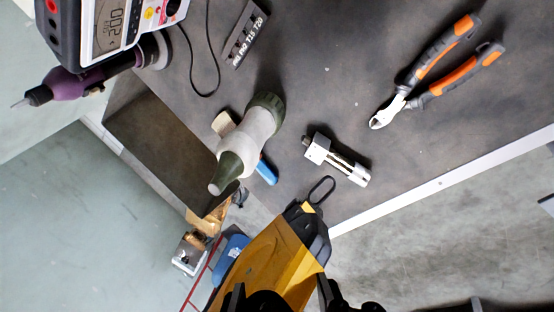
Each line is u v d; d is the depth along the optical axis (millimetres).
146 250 2217
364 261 1998
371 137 470
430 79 391
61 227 1919
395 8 362
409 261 1842
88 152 2251
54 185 1999
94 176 2202
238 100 527
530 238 1451
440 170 458
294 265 198
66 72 368
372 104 440
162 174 955
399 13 363
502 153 409
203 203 1012
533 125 376
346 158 491
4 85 583
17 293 1642
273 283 194
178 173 998
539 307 1665
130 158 2355
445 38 338
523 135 387
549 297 1602
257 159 401
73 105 879
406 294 2026
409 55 385
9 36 510
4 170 1850
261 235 316
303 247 207
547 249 1449
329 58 426
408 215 1648
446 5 342
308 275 198
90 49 310
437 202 1533
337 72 433
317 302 2510
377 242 1854
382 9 367
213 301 274
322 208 599
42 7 269
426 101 389
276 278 196
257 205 2091
